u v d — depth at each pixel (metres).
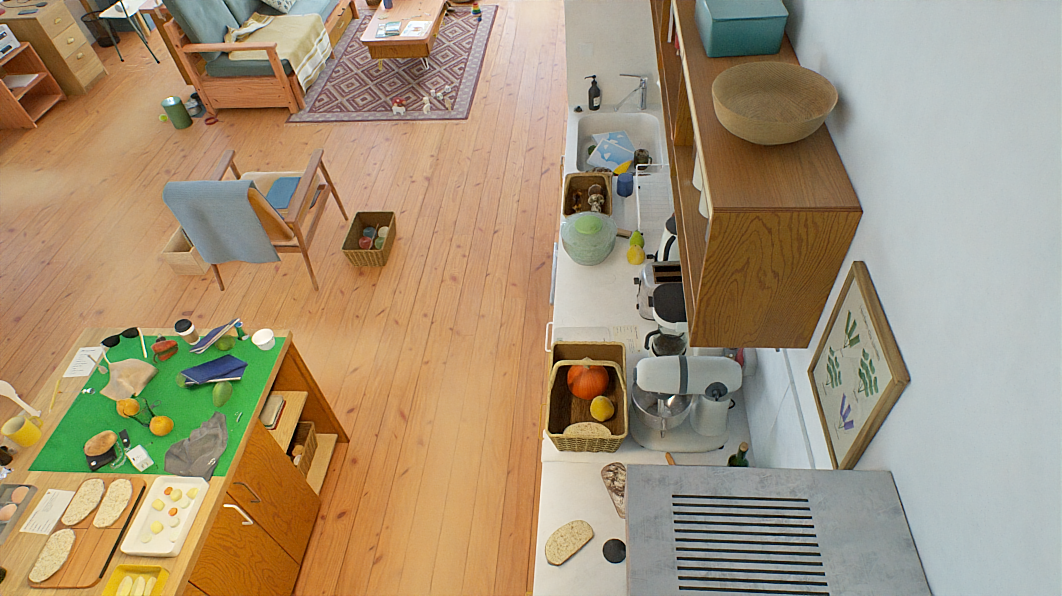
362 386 3.457
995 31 0.847
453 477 3.059
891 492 1.113
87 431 2.281
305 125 5.326
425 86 5.650
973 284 0.894
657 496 1.133
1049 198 0.743
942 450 0.972
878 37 1.206
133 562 1.946
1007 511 0.816
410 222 4.383
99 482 2.102
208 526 2.034
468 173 4.732
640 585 1.032
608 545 1.916
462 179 4.686
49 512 2.075
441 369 3.505
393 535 2.881
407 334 3.692
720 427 2.106
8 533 2.026
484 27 6.397
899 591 1.003
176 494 2.061
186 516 2.035
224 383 2.307
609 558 1.890
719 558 1.053
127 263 4.264
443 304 3.838
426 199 4.548
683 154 1.980
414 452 3.163
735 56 1.722
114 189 4.858
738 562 1.047
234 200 3.340
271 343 2.468
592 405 2.190
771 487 1.132
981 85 0.878
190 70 5.214
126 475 2.152
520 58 5.915
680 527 1.092
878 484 1.124
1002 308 0.829
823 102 1.419
